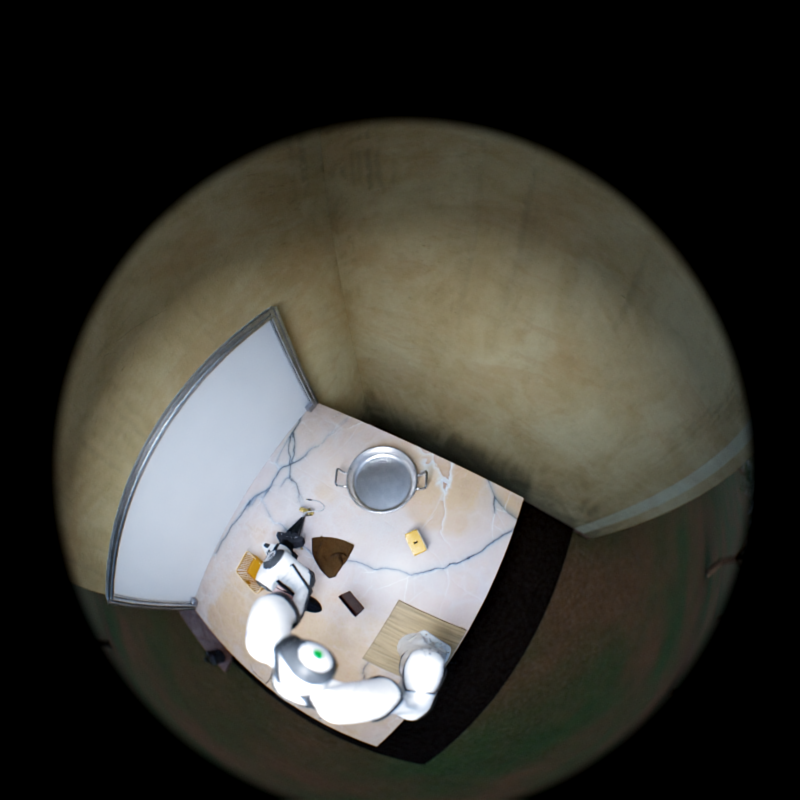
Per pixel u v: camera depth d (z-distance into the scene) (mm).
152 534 462
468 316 832
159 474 475
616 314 395
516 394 1061
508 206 287
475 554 886
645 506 919
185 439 563
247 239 346
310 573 647
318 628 751
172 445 509
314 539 914
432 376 1298
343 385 1541
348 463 1072
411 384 1461
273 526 940
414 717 322
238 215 212
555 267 420
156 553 482
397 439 1123
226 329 567
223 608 739
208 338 515
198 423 600
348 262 791
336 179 296
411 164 206
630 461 827
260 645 278
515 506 968
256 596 791
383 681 344
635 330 374
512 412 1183
